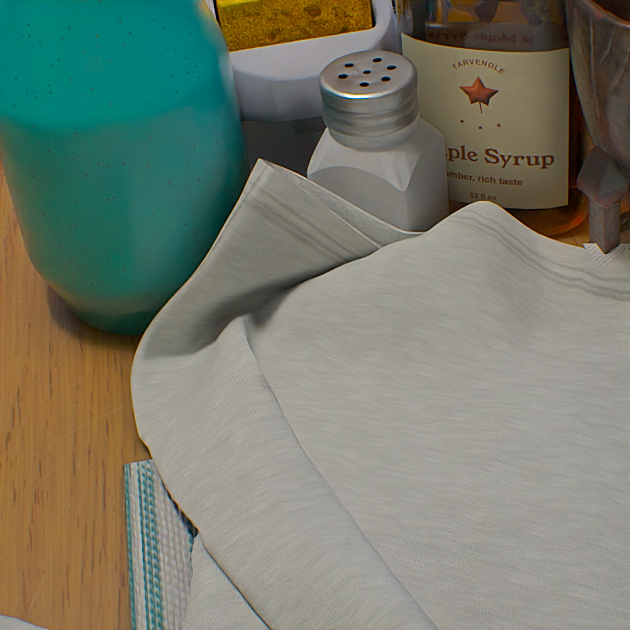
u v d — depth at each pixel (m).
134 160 0.523
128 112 0.512
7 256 0.645
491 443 0.502
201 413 0.516
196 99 0.526
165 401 0.543
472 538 0.473
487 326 0.546
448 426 0.513
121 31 0.503
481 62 0.561
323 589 0.436
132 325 0.582
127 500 0.508
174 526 0.495
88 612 0.473
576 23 0.509
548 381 0.529
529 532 0.472
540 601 0.449
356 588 0.432
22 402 0.562
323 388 0.544
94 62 0.504
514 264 0.562
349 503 0.490
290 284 0.586
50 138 0.518
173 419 0.527
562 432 0.503
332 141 0.560
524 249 0.571
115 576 0.484
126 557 0.491
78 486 0.521
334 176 0.563
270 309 0.578
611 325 0.556
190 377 0.550
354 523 0.467
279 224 0.551
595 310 0.562
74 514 0.510
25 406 0.560
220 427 0.505
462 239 0.555
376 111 0.540
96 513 0.509
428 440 0.510
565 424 0.506
